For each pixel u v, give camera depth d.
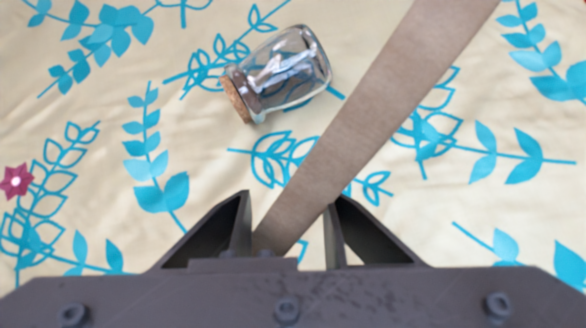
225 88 0.311
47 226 0.350
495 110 0.332
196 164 0.350
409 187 0.322
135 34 0.399
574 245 0.295
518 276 0.075
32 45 0.411
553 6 0.353
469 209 0.312
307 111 0.352
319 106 0.352
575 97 0.327
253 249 0.151
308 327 0.068
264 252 0.084
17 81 0.400
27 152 0.374
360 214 0.130
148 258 0.331
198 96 0.370
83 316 0.068
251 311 0.071
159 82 0.379
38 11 0.423
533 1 0.357
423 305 0.071
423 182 0.322
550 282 0.074
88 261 0.336
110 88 0.384
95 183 0.357
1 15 0.427
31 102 0.390
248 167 0.344
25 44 0.412
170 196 0.344
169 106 0.370
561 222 0.301
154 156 0.357
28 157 0.373
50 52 0.405
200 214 0.337
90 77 0.390
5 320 0.070
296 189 0.130
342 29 0.372
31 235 0.349
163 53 0.388
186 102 0.369
